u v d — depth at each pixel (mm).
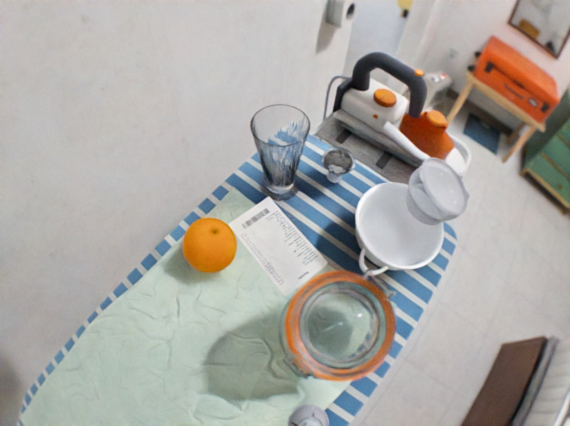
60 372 286
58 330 399
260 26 402
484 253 1291
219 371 308
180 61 331
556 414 413
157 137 383
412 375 1027
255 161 458
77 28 196
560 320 1067
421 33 1313
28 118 206
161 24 272
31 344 345
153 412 277
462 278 1231
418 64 1662
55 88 216
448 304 1173
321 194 429
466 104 1816
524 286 1190
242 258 379
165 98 351
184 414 279
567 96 1078
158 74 317
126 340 319
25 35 153
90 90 253
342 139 490
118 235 428
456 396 960
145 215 460
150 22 259
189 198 544
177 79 347
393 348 322
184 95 376
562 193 1307
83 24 198
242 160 626
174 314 340
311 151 469
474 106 1777
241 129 549
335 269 372
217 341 326
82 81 238
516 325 1093
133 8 230
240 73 442
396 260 365
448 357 1053
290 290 358
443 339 1095
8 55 149
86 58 226
